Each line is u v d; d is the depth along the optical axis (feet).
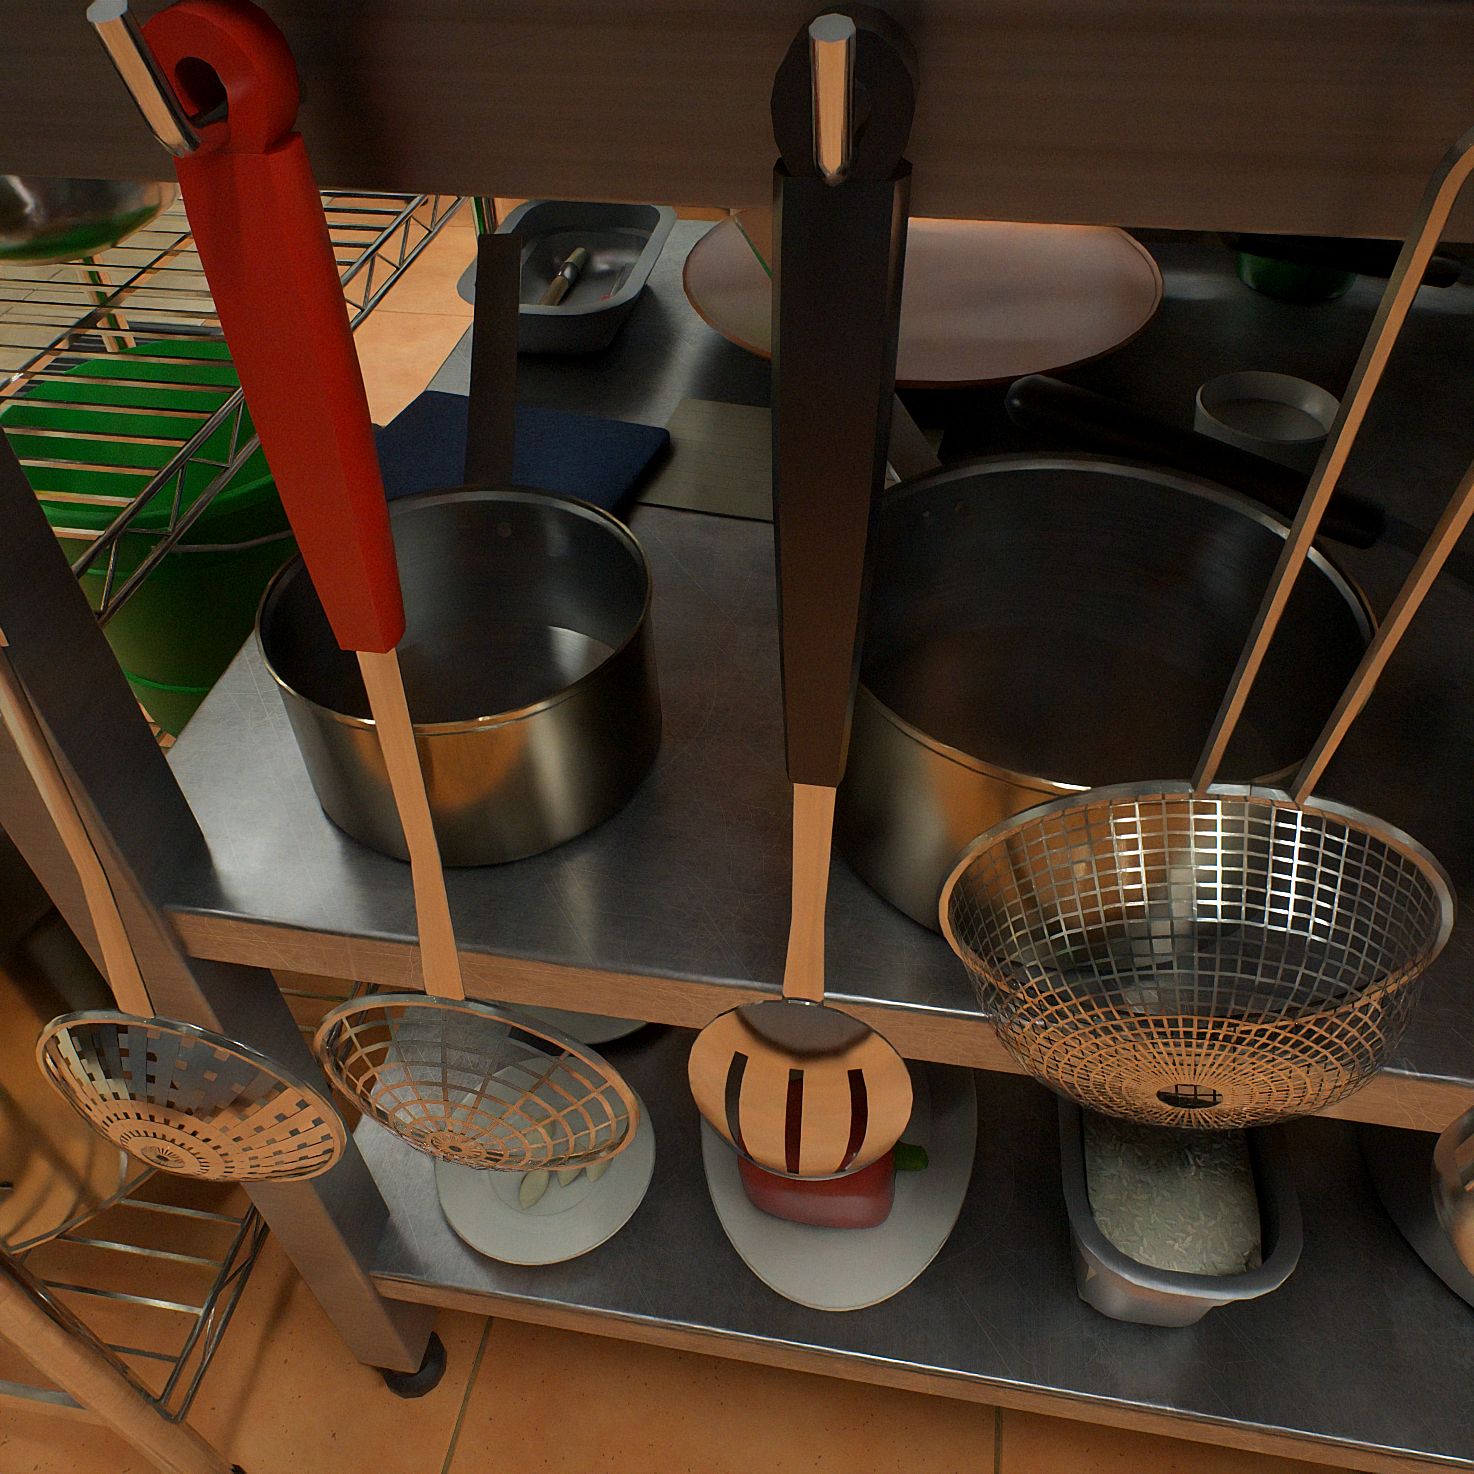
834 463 0.697
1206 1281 1.792
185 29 0.601
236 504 2.715
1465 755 1.550
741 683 1.677
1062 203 0.675
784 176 0.602
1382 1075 1.239
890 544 1.537
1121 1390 1.990
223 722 1.642
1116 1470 2.486
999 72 0.635
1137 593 1.631
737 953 1.355
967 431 2.140
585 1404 2.595
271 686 1.693
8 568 1.124
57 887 1.394
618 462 2.029
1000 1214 2.203
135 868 1.362
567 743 1.361
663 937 1.373
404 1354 2.396
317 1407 2.601
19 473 1.125
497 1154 1.351
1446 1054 1.247
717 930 1.378
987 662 1.673
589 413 2.212
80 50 0.709
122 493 3.345
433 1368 2.594
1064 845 1.183
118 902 1.394
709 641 1.743
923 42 0.631
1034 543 1.624
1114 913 1.243
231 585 2.872
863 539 0.728
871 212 0.603
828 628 0.777
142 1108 1.228
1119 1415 2.005
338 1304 2.250
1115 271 2.353
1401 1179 2.121
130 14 0.549
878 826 1.326
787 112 0.581
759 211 1.777
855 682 0.818
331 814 1.476
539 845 1.437
